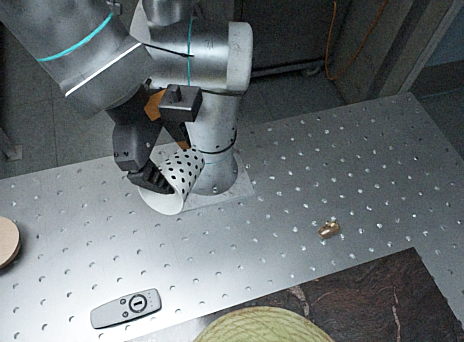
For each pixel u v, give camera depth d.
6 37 2.410
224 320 0.767
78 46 0.368
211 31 0.602
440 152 1.060
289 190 0.957
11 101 2.132
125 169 0.467
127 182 0.935
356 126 1.089
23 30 0.352
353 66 2.154
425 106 2.351
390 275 0.853
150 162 0.484
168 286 0.806
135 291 0.795
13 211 0.872
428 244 0.904
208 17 2.222
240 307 0.791
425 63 2.072
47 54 0.370
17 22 0.346
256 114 2.214
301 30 1.966
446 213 0.954
